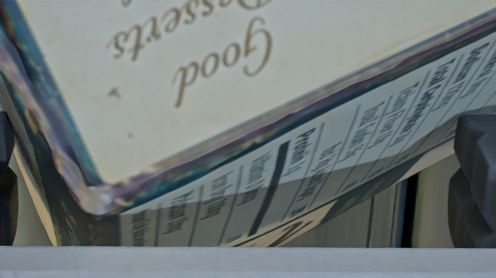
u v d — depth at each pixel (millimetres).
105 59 108
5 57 107
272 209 139
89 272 90
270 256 94
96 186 105
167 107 107
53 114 106
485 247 133
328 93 108
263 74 108
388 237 196
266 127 107
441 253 95
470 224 138
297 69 109
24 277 89
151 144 106
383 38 110
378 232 196
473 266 92
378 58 110
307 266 92
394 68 110
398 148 144
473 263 93
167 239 130
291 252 95
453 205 146
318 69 109
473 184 135
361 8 111
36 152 116
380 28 111
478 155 133
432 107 131
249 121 107
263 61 109
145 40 109
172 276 89
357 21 111
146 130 106
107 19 109
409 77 114
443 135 154
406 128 134
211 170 107
